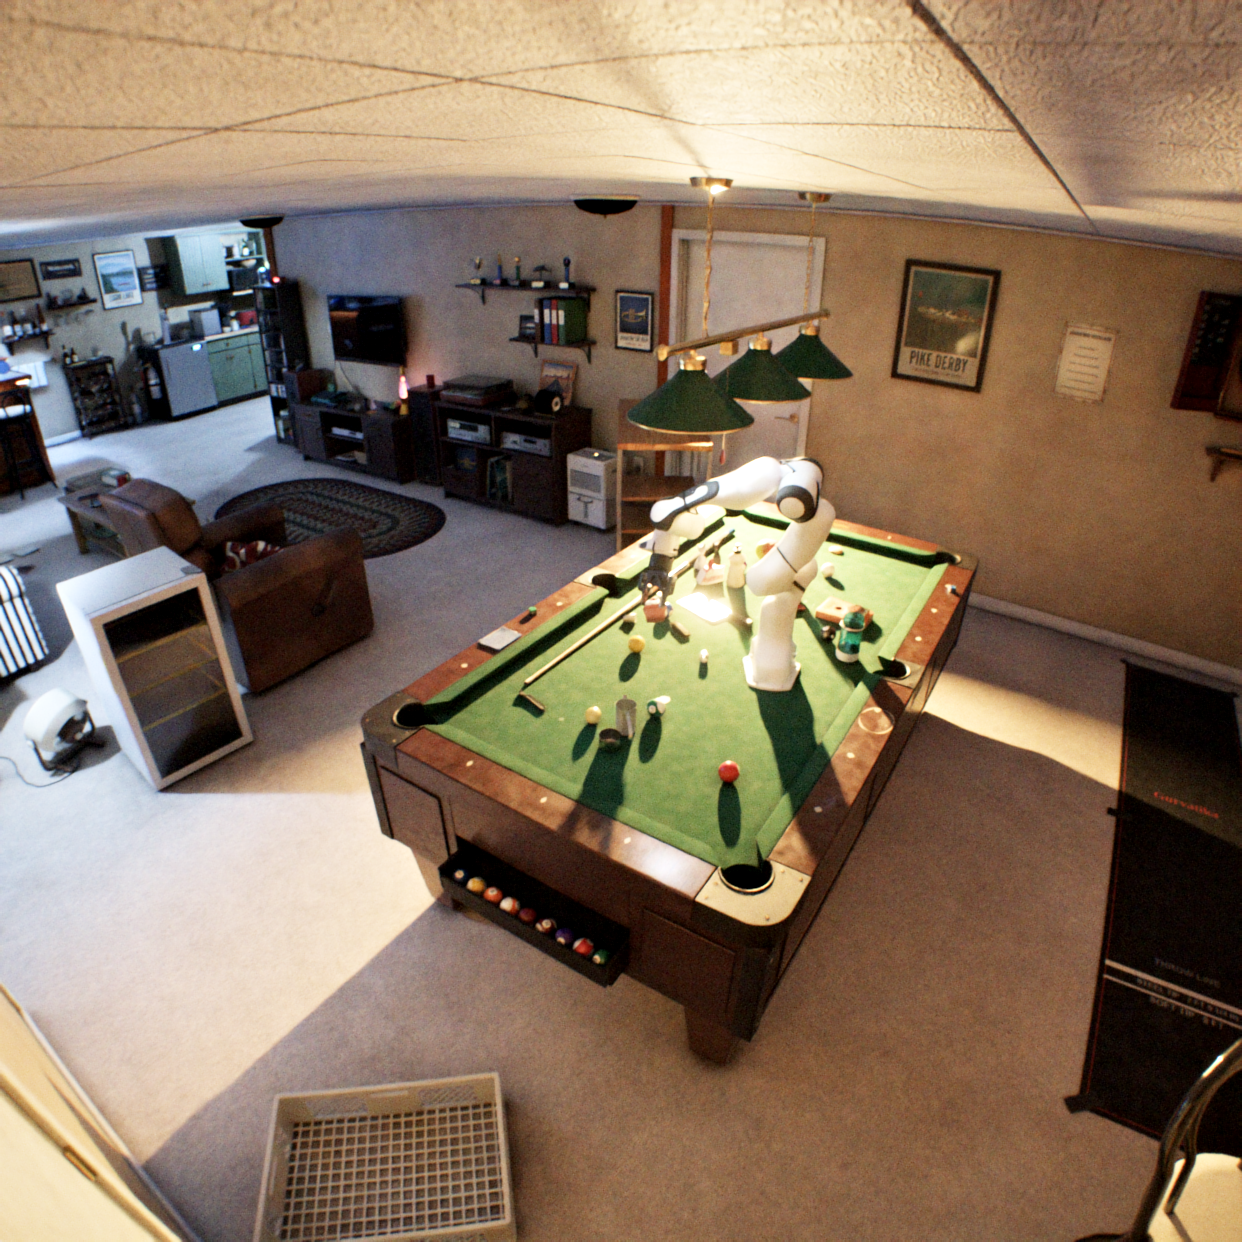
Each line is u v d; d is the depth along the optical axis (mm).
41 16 248
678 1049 2078
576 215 4802
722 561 3166
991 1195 1670
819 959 2351
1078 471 3830
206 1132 1771
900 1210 1656
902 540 3302
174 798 2909
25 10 240
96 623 2521
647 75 447
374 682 3691
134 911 2398
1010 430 3946
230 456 7016
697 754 2078
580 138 841
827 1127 1861
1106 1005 2132
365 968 2282
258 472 6558
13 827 2692
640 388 5138
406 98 516
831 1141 1826
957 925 2452
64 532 5390
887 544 3260
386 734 2054
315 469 6601
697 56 385
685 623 2707
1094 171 749
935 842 2800
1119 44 276
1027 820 2890
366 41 334
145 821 2783
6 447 6021
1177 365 3330
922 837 2825
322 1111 1814
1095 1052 1995
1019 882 2609
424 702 2194
